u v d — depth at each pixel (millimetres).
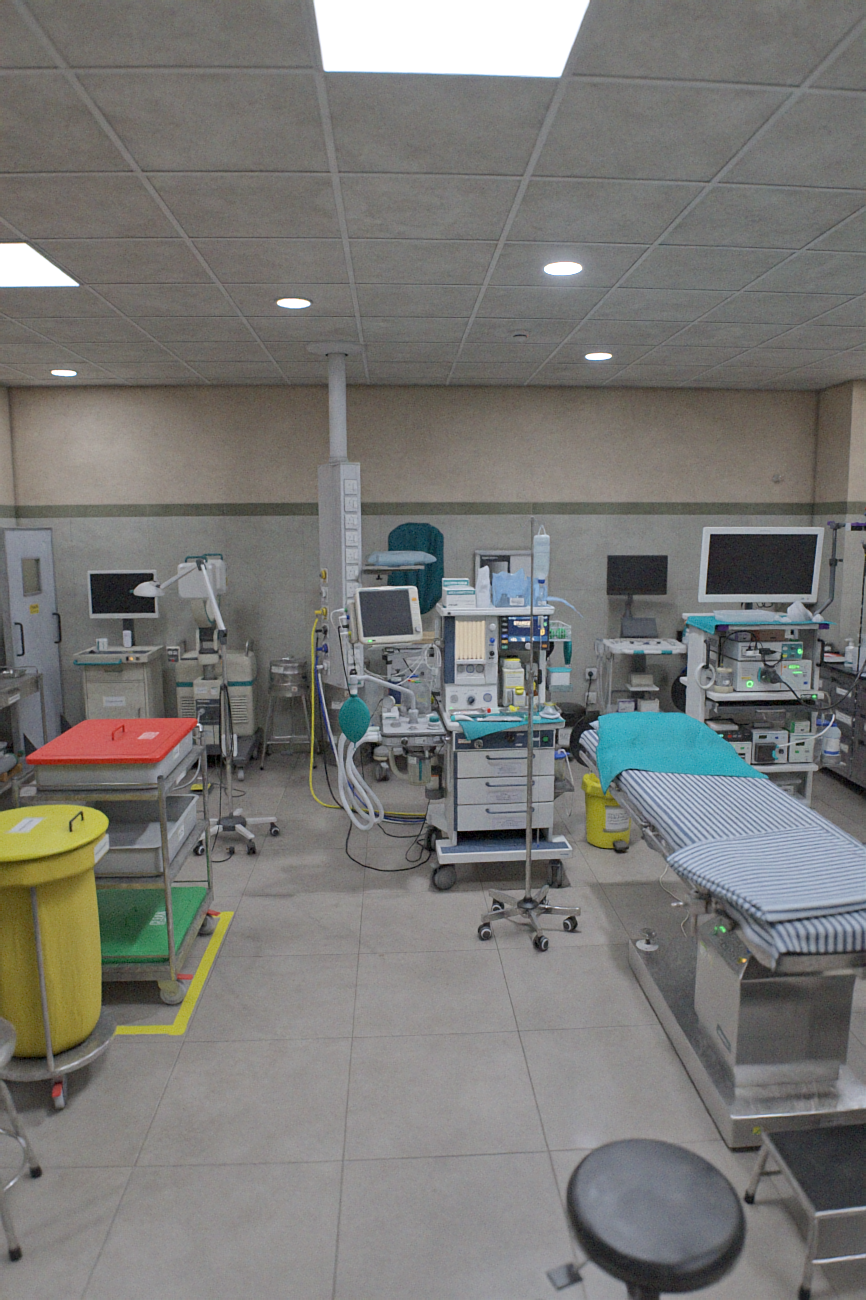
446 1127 2486
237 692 6291
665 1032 2956
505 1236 2082
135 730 3373
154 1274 1960
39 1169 2265
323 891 4151
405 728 4049
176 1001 3139
